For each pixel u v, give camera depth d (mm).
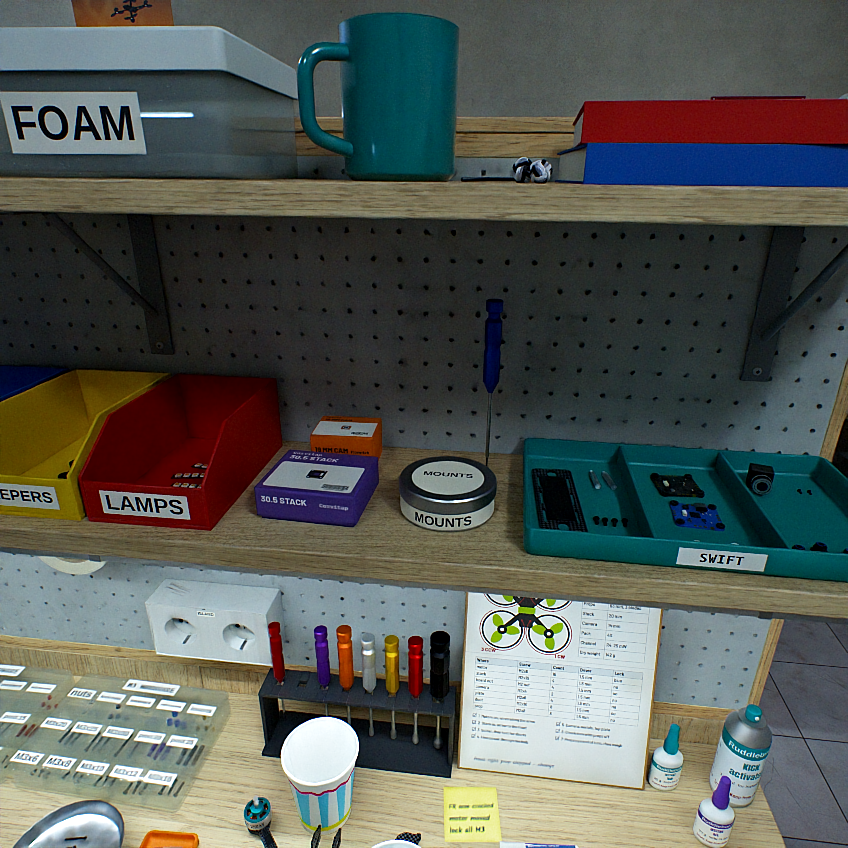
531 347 573
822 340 538
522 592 445
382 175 391
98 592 762
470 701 684
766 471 534
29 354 642
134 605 763
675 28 2183
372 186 344
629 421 590
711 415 577
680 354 559
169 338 609
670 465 581
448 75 381
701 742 736
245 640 722
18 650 820
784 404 565
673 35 2192
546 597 444
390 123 377
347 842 622
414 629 723
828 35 2137
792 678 1945
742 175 339
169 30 348
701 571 433
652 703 660
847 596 410
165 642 718
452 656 732
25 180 368
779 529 480
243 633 721
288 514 485
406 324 579
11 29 356
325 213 353
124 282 543
